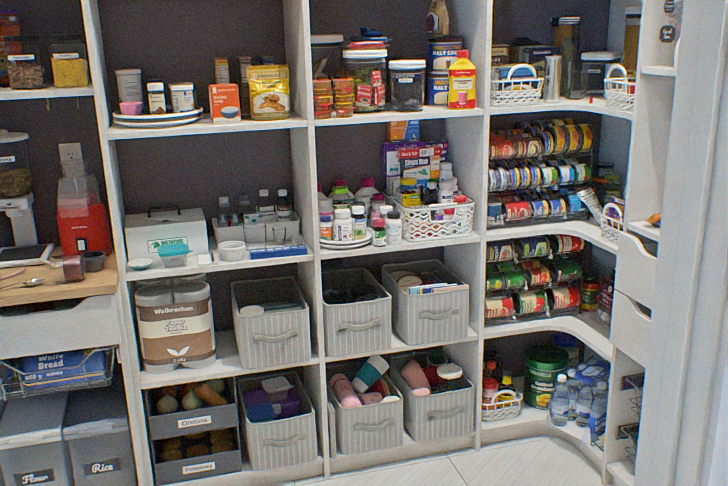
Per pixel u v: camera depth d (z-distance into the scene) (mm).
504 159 2749
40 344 2161
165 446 2693
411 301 2562
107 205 2544
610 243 2451
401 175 2674
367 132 2716
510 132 2696
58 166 2465
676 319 971
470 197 2586
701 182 899
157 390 2773
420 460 2788
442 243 2537
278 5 2502
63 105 2414
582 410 2780
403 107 2400
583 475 2669
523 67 2441
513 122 2860
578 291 2811
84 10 2029
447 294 2583
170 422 2472
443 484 2642
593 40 2849
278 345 2472
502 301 2733
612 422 2533
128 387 2294
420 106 2414
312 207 2370
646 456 1088
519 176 2590
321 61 2446
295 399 2793
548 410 2930
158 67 2458
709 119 874
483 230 2561
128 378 2286
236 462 2584
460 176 2691
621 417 2537
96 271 2264
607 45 2868
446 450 2836
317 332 2521
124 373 2277
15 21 2254
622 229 2419
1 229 2475
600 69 2893
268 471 2618
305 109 2306
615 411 2522
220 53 2497
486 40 2362
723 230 886
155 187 2570
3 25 2245
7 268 2320
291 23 2384
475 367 2745
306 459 2635
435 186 2639
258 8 2487
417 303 2567
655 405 1053
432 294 2570
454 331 2639
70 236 2330
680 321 964
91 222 2333
